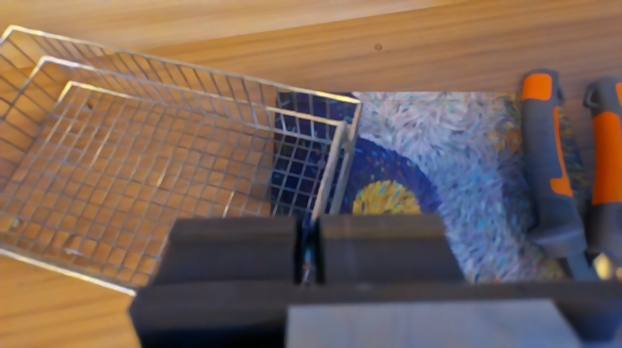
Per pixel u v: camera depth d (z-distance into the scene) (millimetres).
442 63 287
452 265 67
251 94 277
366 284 58
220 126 266
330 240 73
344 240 73
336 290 58
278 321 57
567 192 218
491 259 225
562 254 210
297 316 54
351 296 57
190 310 55
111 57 291
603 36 296
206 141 262
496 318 53
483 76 282
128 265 229
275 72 284
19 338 213
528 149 233
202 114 260
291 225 74
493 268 223
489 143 256
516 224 234
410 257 69
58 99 267
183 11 265
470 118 264
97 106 273
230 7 270
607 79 240
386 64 287
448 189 243
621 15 305
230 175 251
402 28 301
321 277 79
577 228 210
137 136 255
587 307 57
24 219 233
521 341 50
